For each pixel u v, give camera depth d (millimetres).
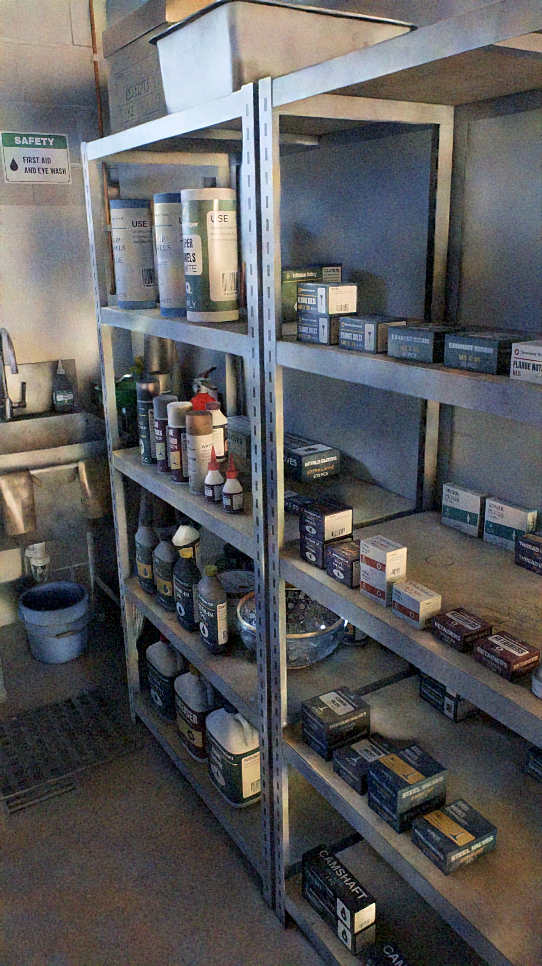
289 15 1364
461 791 1455
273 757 1665
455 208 1524
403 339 1122
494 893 1228
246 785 1992
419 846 1317
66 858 1990
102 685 2762
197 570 2029
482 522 1559
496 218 1457
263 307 1371
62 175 2875
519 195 1403
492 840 1303
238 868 1947
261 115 1269
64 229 2928
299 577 1436
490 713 1053
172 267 1777
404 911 1696
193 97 1494
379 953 1534
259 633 1616
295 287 1643
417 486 1722
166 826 2091
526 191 1388
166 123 1574
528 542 1393
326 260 1938
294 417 2199
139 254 2000
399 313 1738
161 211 1747
